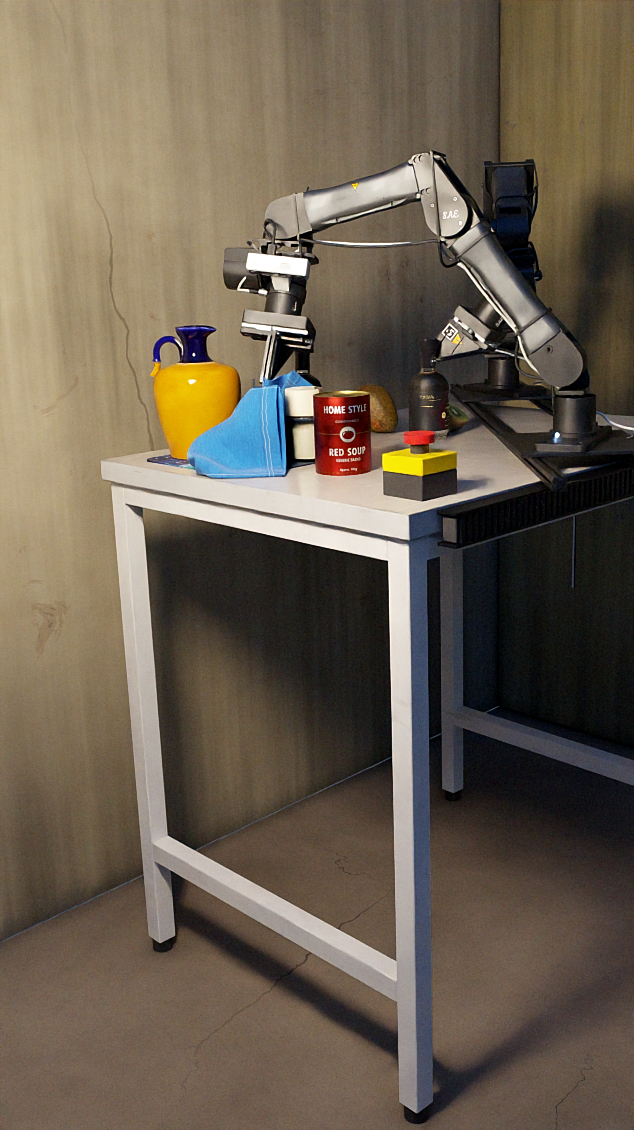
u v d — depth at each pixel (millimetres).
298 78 2263
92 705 2154
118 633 2170
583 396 1656
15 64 1847
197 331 1768
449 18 2537
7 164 1865
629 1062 1722
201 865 1900
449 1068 1725
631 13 2419
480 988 1911
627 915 2103
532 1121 1613
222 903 2194
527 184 2013
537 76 2608
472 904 2159
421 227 2580
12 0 1826
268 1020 1851
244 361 2281
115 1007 1897
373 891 2216
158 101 2046
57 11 1883
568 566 2823
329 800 2593
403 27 2442
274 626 2454
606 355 2629
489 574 2966
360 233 2449
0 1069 1758
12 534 1979
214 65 2118
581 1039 1777
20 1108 1674
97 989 1946
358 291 2472
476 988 1911
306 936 1709
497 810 2517
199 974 1977
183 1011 1881
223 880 1852
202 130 2122
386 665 2734
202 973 1980
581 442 1611
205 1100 1678
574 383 1693
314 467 1703
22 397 1951
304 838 2428
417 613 1429
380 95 2426
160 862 1973
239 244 2225
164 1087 1708
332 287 2417
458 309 1874
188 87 2086
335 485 1564
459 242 1636
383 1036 1802
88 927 2130
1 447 1938
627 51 2443
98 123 1969
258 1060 1758
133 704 1933
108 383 2067
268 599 2429
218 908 2177
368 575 2639
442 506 1414
